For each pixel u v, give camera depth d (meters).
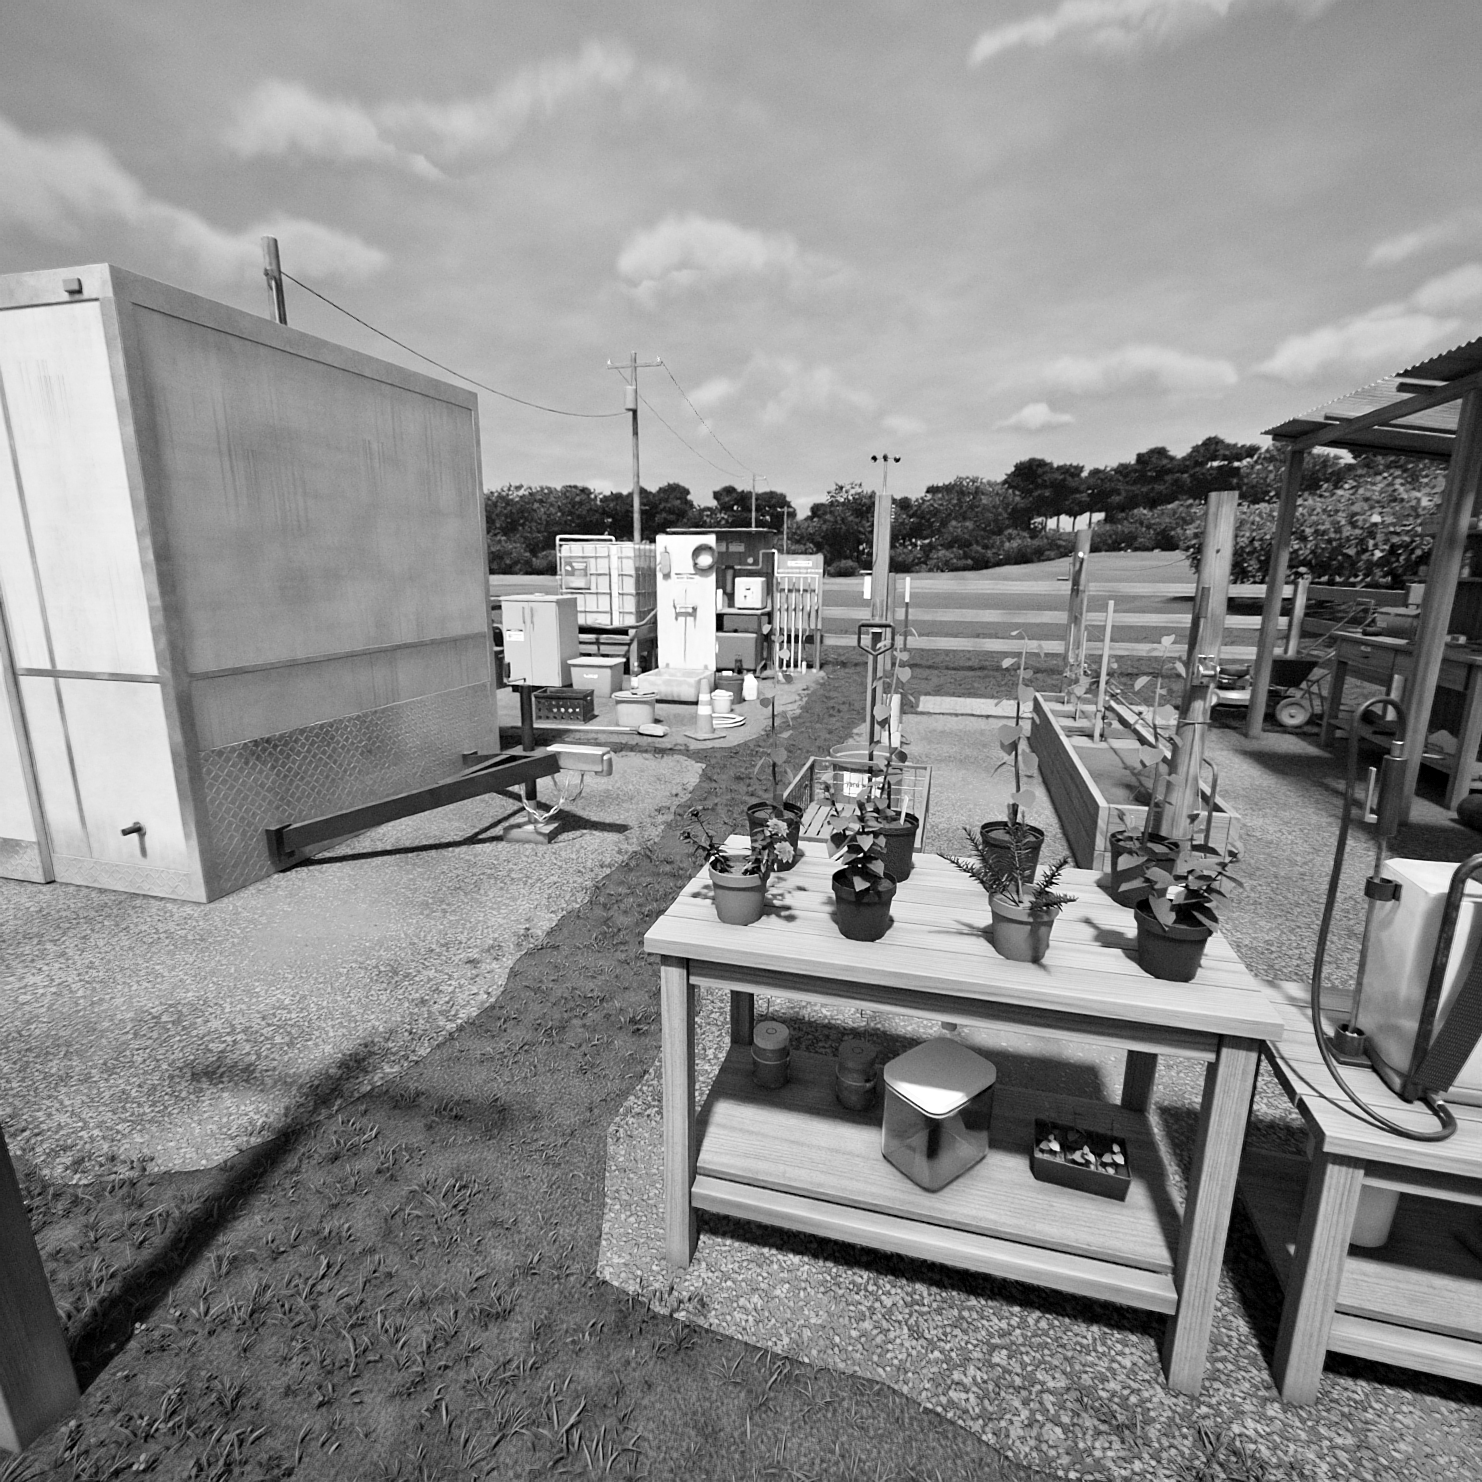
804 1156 1.584
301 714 3.586
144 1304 1.470
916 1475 1.208
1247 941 2.921
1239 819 3.104
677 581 7.992
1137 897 1.507
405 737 4.276
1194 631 2.857
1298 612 8.886
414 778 4.371
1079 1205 1.468
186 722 3.040
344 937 2.908
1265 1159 1.625
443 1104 2.007
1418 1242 1.428
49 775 3.266
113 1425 1.270
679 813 4.322
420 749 4.405
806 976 1.362
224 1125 1.940
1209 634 2.821
